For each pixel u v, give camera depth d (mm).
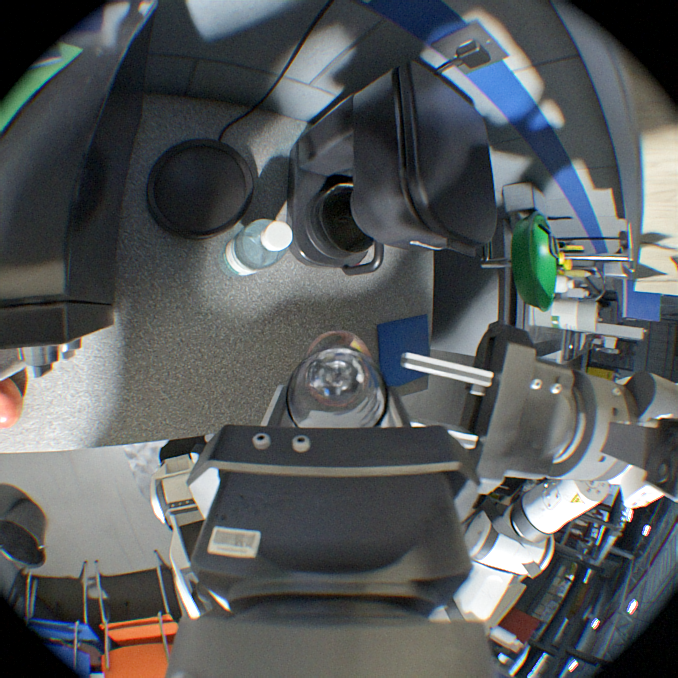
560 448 156
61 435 317
